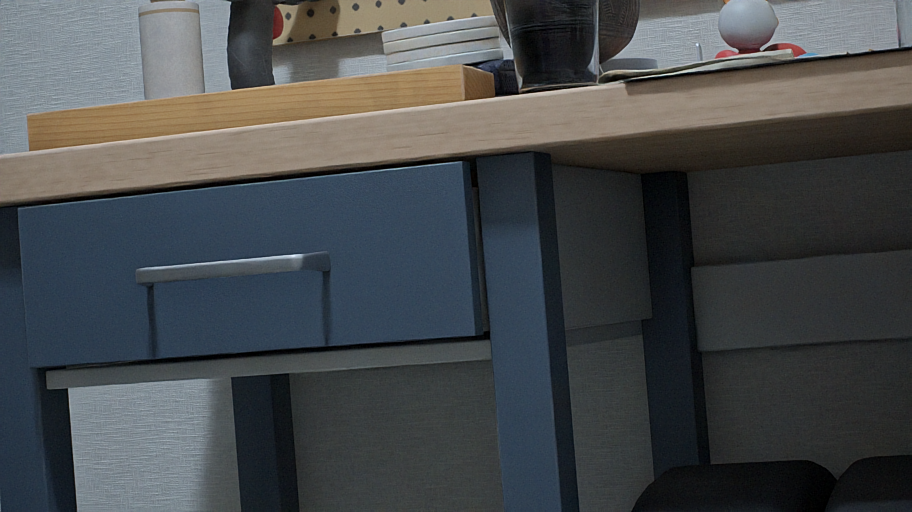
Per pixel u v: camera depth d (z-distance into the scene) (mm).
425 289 1482
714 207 1923
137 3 2137
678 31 1934
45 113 1668
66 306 1587
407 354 1518
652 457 1881
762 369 1908
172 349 1554
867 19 1871
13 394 1626
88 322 1580
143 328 1563
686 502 1529
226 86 2101
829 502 1498
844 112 1374
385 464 2042
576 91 1440
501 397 1482
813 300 1852
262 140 1526
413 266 1485
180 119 1631
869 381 1873
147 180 1560
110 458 2151
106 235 1574
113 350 1572
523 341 1476
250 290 1531
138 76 2137
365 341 1498
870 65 1367
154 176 1558
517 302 1477
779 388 1902
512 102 1456
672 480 1588
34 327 1597
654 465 1880
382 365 1526
